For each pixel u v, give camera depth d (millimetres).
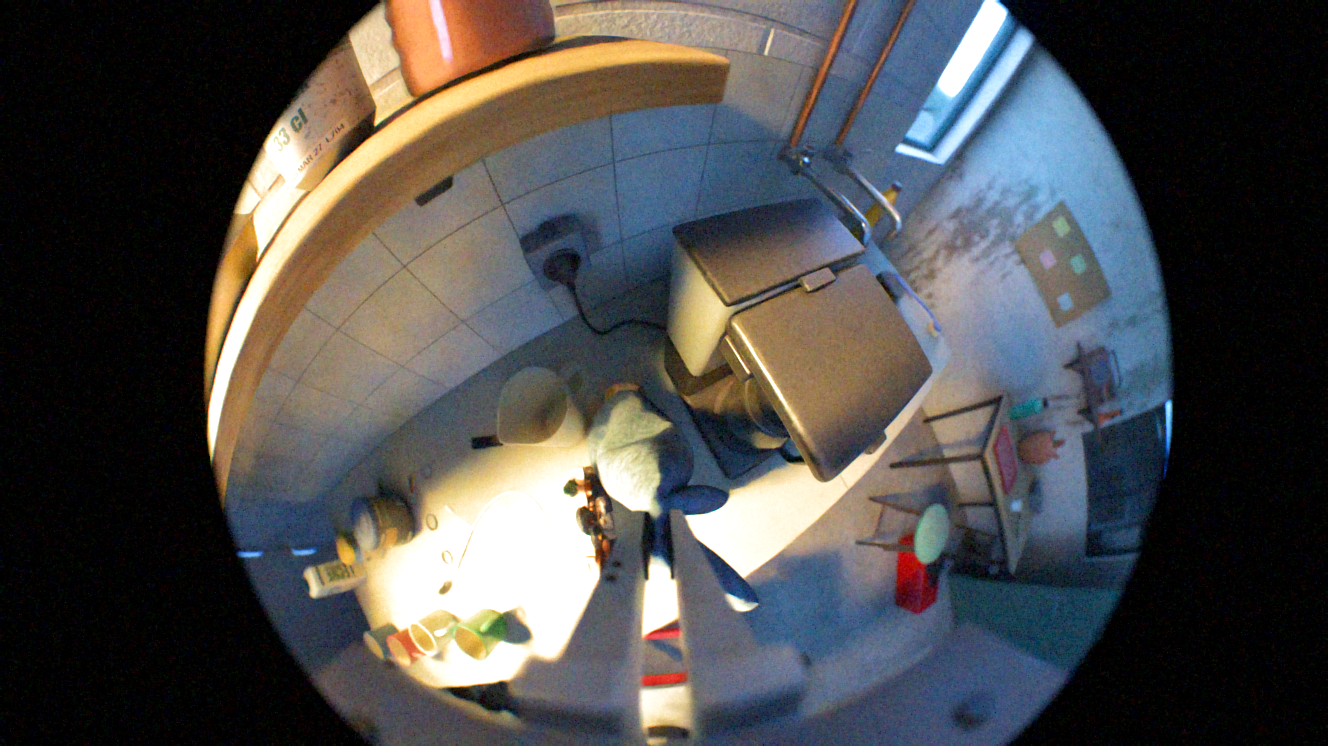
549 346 502
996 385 990
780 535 444
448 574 327
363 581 234
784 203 234
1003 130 326
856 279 228
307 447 177
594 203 320
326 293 121
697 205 431
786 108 288
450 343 354
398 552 308
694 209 437
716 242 202
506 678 266
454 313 316
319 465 223
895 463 1406
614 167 283
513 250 305
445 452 406
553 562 382
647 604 380
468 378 458
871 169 543
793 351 192
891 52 176
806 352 193
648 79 58
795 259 208
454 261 251
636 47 59
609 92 57
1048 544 568
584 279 449
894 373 200
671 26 133
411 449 390
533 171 226
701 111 255
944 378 1358
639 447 253
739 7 118
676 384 484
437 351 344
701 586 62
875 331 211
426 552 330
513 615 330
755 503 459
